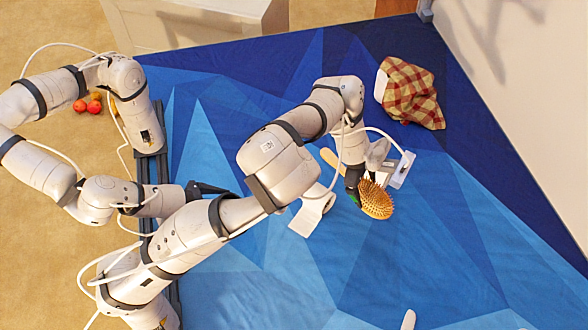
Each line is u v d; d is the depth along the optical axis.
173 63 1.700
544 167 1.329
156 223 1.304
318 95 0.814
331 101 0.809
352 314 1.146
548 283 1.188
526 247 1.248
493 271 1.209
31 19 3.082
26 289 1.972
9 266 2.035
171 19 1.969
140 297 0.808
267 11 1.877
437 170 1.402
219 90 1.615
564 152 1.236
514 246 1.251
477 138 1.475
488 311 1.147
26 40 2.953
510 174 1.391
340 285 1.191
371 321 1.135
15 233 2.132
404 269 1.215
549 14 1.193
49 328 1.873
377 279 1.199
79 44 2.924
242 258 1.238
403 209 1.323
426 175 1.392
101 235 2.121
